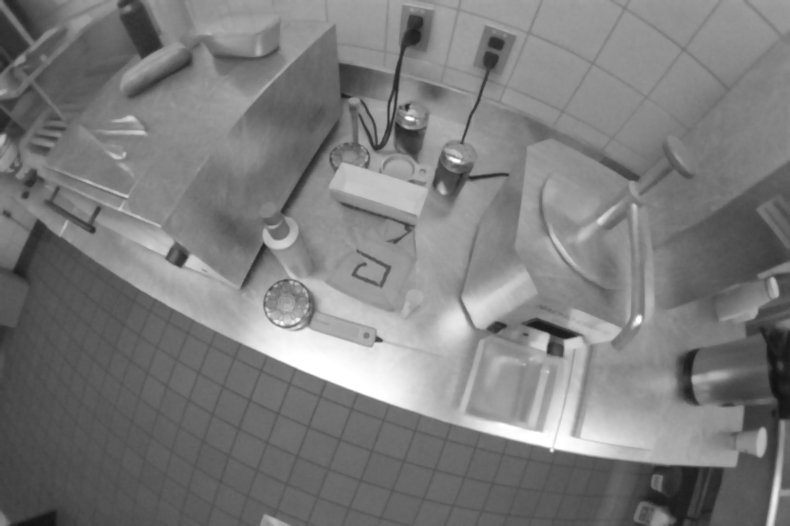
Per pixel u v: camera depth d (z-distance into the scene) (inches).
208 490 43.85
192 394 50.05
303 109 19.46
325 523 43.59
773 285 13.92
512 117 24.61
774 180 5.97
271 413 50.11
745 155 7.60
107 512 37.63
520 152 27.14
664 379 19.12
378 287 21.78
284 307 19.43
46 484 35.76
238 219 17.36
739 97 7.27
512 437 18.53
